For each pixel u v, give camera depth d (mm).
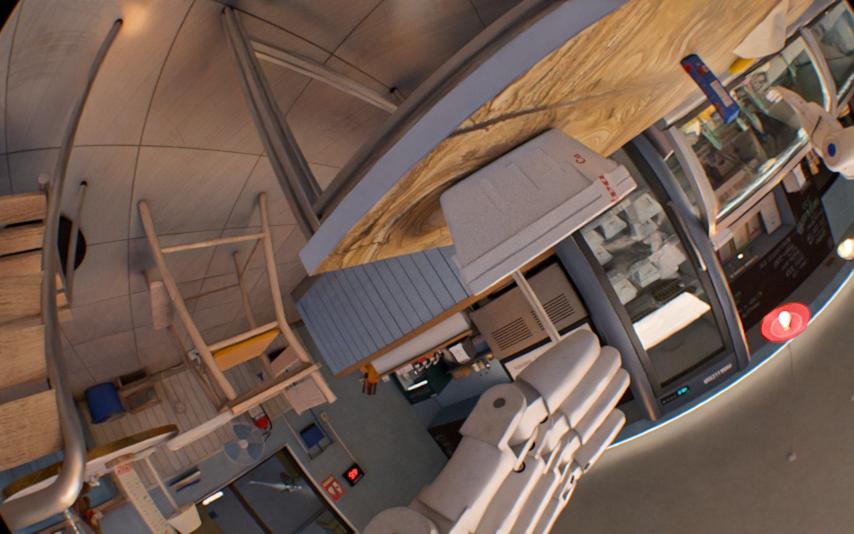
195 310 1487
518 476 60
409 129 196
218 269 1315
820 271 1229
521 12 147
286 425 2624
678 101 515
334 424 3085
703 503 1108
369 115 1041
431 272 1734
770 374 1466
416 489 3305
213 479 1690
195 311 1500
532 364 66
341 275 2072
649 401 1046
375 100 722
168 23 277
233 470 1895
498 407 59
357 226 239
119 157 439
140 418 1448
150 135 480
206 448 1819
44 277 101
